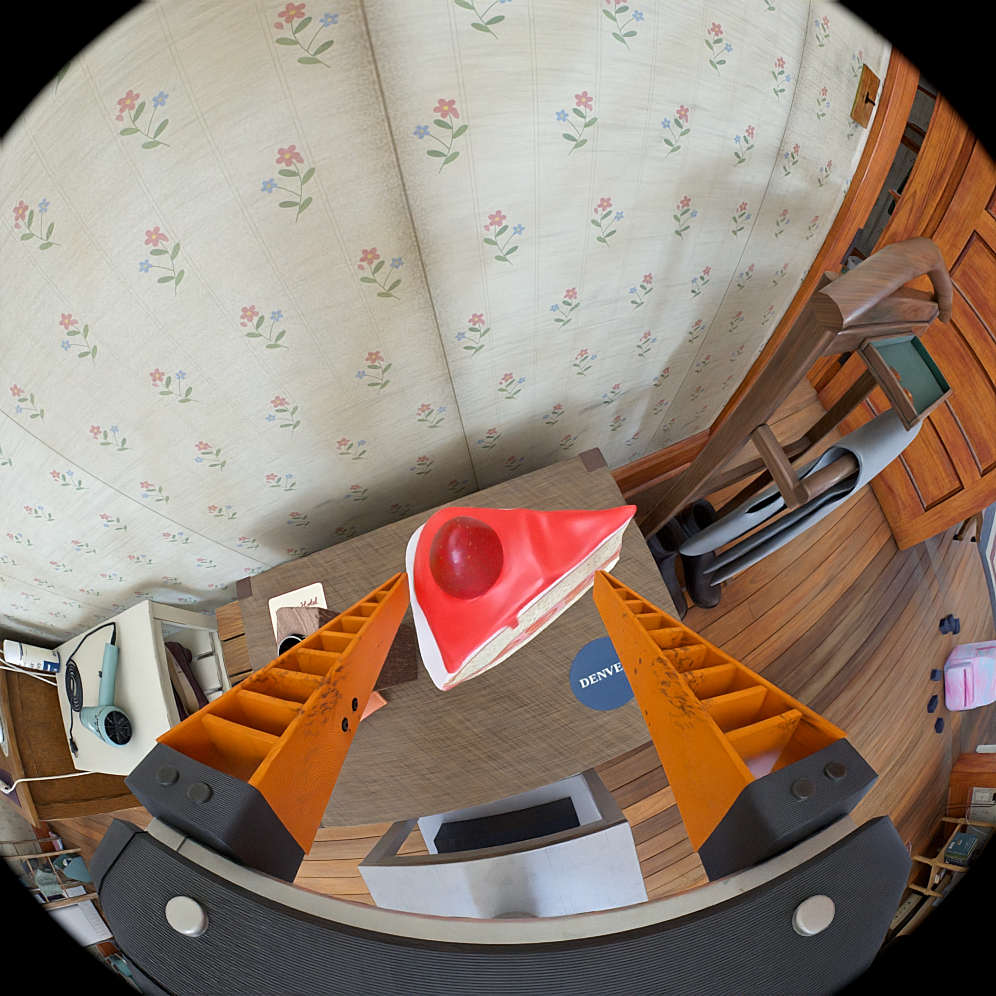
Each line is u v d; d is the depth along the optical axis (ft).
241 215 0.560
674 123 0.618
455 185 0.733
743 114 0.542
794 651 2.940
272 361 0.995
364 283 0.913
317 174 0.566
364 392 1.308
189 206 0.456
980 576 2.399
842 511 3.450
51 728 1.012
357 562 1.572
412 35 0.307
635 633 0.305
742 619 3.175
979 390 1.206
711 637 3.154
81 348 0.522
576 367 1.676
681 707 0.200
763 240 1.158
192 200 0.449
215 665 2.006
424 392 1.447
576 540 0.413
